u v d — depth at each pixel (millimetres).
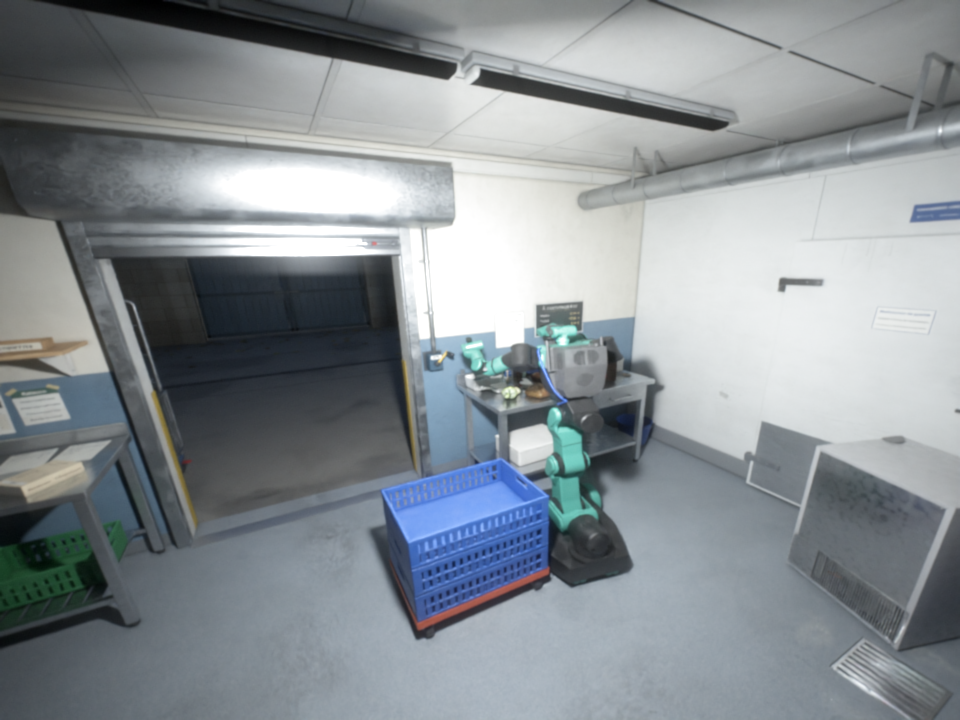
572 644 1607
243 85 1436
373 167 1875
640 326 3349
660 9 1041
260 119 1773
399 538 1592
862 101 1694
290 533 2301
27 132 1365
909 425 1928
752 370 2611
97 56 1220
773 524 2302
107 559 1604
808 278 2177
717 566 1998
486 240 2586
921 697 1480
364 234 2206
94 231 1715
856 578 1668
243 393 4838
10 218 1623
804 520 1880
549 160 2598
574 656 1558
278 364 6217
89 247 1706
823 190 2117
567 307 3022
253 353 7027
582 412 1796
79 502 1510
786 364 2351
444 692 1436
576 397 1891
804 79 1471
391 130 1953
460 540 1562
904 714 1443
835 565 1752
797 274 2218
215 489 2769
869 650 1562
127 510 2088
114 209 1528
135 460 2044
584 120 1862
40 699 1438
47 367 1796
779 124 1971
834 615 1714
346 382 5209
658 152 2448
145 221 1725
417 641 1631
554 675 1488
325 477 2898
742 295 2579
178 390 5002
